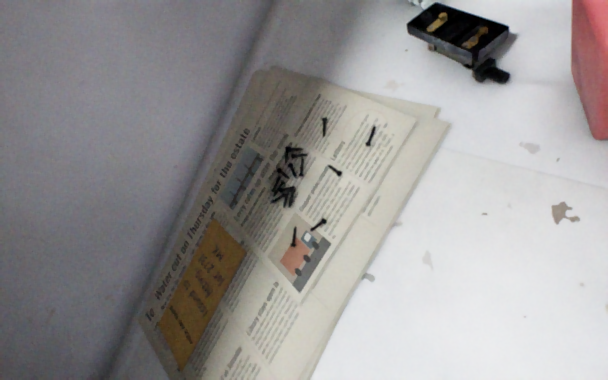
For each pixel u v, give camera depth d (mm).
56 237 527
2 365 529
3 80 428
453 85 379
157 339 585
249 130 582
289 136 513
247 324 465
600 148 283
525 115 325
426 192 365
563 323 267
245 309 475
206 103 632
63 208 521
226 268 522
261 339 443
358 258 388
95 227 563
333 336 386
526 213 303
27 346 546
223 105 659
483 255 315
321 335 391
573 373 256
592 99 250
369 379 348
